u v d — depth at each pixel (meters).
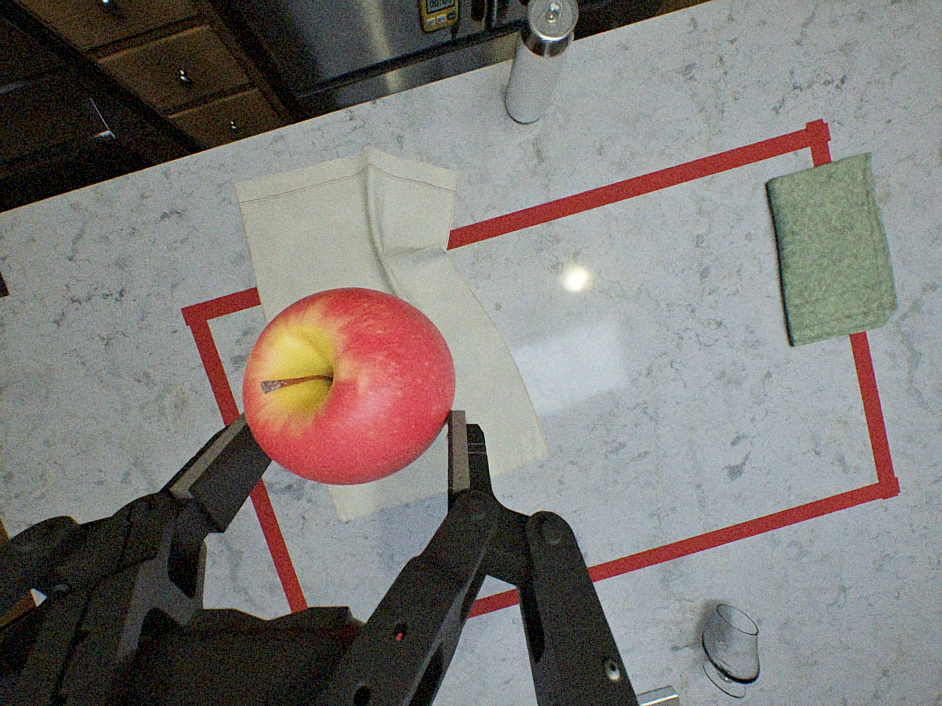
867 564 0.499
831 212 0.445
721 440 0.482
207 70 0.698
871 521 0.494
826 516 0.493
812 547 0.496
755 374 0.476
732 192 0.458
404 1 0.519
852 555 0.498
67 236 0.447
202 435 0.469
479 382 0.468
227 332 0.460
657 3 0.668
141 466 0.471
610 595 0.496
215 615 0.057
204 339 0.460
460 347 0.462
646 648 0.503
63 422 0.465
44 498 0.472
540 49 0.335
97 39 0.587
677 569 0.495
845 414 0.482
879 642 0.509
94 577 0.060
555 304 0.464
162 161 0.860
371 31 0.550
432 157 0.448
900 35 0.446
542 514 0.075
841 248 0.449
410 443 0.093
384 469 0.094
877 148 0.456
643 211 0.457
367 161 0.428
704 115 0.450
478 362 0.465
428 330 0.101
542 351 0.469
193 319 0.458
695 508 0.489
